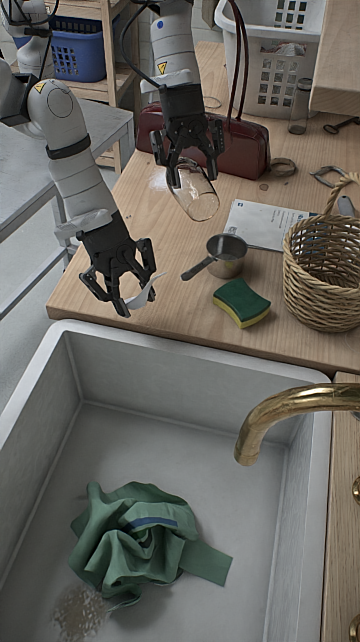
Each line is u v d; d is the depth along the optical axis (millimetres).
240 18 989
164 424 1036
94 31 2690
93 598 822
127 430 1025
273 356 858
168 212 1098
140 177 1184
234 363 857
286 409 418
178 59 821
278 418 429
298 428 932
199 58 1640
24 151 1360
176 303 920
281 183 1179
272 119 1381
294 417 925
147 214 1092
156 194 1141
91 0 2282
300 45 1501
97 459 982
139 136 1233
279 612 734
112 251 800
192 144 893
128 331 900
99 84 2548
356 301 796
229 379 888
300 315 874
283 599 724
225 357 865
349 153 1272
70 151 707
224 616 809
